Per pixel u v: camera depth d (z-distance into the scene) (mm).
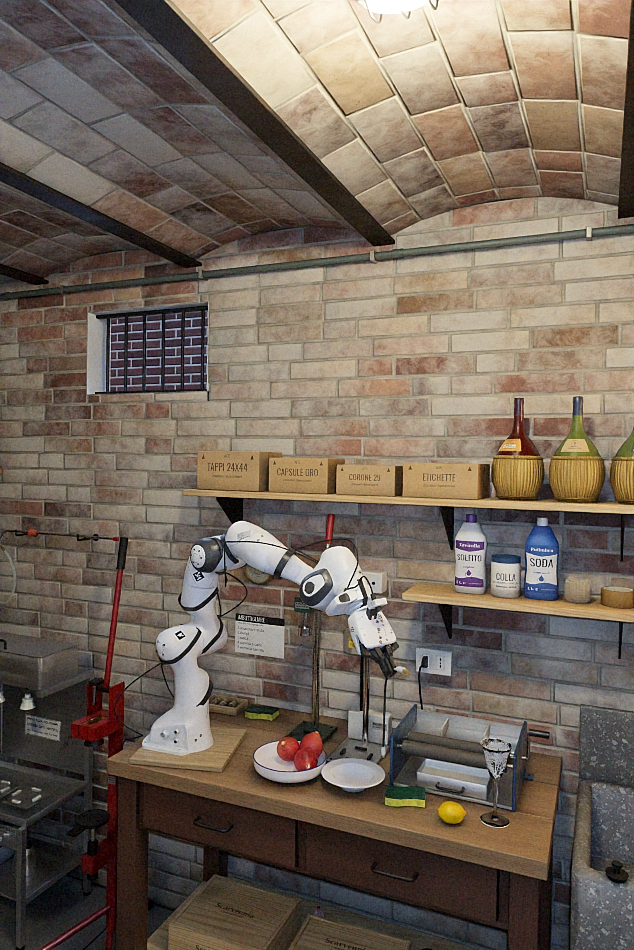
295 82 1470
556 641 2180
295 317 2538
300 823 1894
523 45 1387
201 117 1685
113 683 2877
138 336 5195
